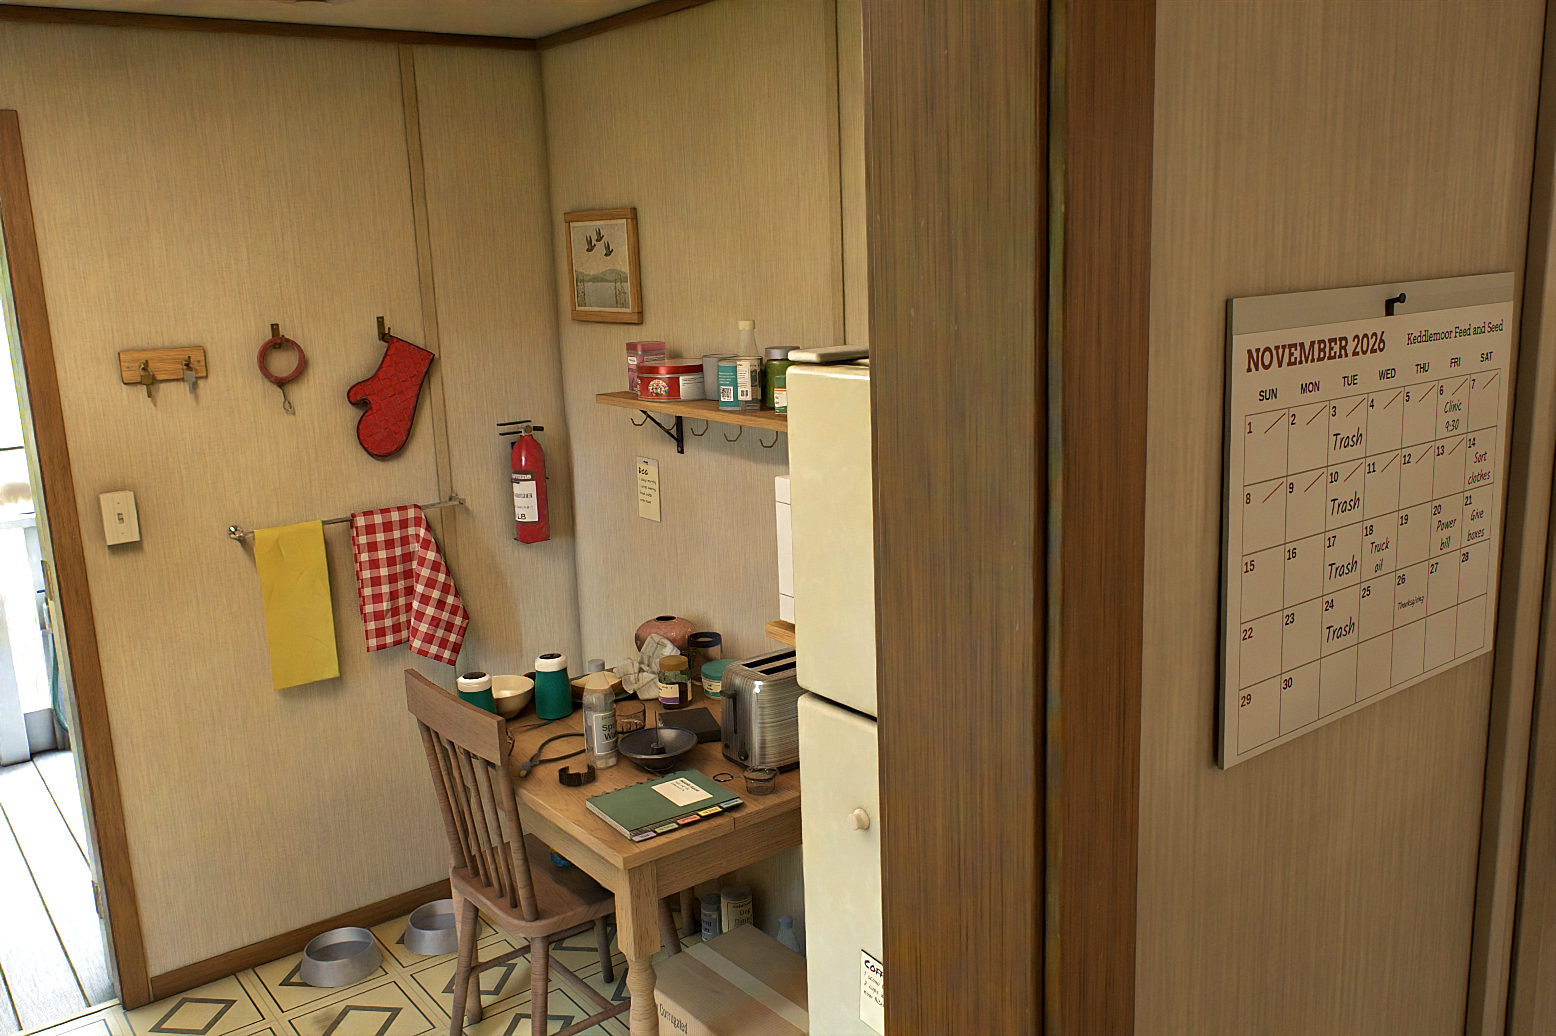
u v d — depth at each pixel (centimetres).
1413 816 80.1
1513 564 81.8
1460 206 73.0
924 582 61.4
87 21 280.8
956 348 57.3
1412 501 73.2
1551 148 76.4
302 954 338.6
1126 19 52.4
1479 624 80.2
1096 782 58.4
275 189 310.6
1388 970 81.0
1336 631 70.1
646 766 255.6
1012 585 56.8
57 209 284.0
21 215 279.1
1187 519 61.7
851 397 149.0
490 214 344.0
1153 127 54.4
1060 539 54.9
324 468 327.1
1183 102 57.1
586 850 242.0
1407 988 83.0
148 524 304.2
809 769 166.9
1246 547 63.9
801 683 165.5
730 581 311.6
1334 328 66.2
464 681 274.9
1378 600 72.3
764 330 285.5
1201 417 61.2
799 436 157.9
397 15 301.5
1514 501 81.1
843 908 165.7
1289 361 64.1
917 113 57.0
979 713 59.7
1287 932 72.9
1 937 352.9
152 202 295.1
